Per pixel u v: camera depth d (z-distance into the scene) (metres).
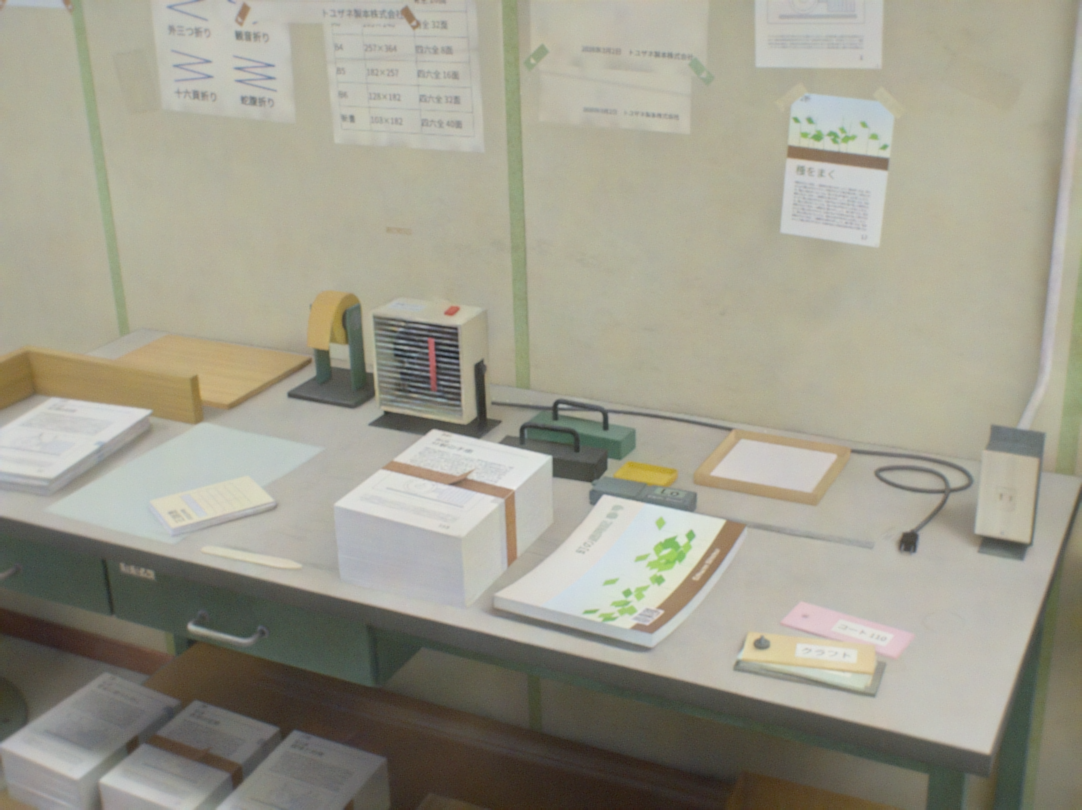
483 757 2.677
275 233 2.653
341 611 1.869
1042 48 1.952
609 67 2.239
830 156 2.135
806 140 2.143
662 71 2.203
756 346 2.301
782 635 1.715
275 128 2.569
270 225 2.652
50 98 2.781
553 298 2.437
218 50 2.561
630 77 2.231
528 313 2.470
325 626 1.949
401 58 2.401
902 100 2.061
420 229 2.508
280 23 2.483
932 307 2.149
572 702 2.738
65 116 2.780
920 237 2.120
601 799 2.554
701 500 2.096
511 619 1.801
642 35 2.197
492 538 1.870
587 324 2.426
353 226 2.569
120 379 2.448
